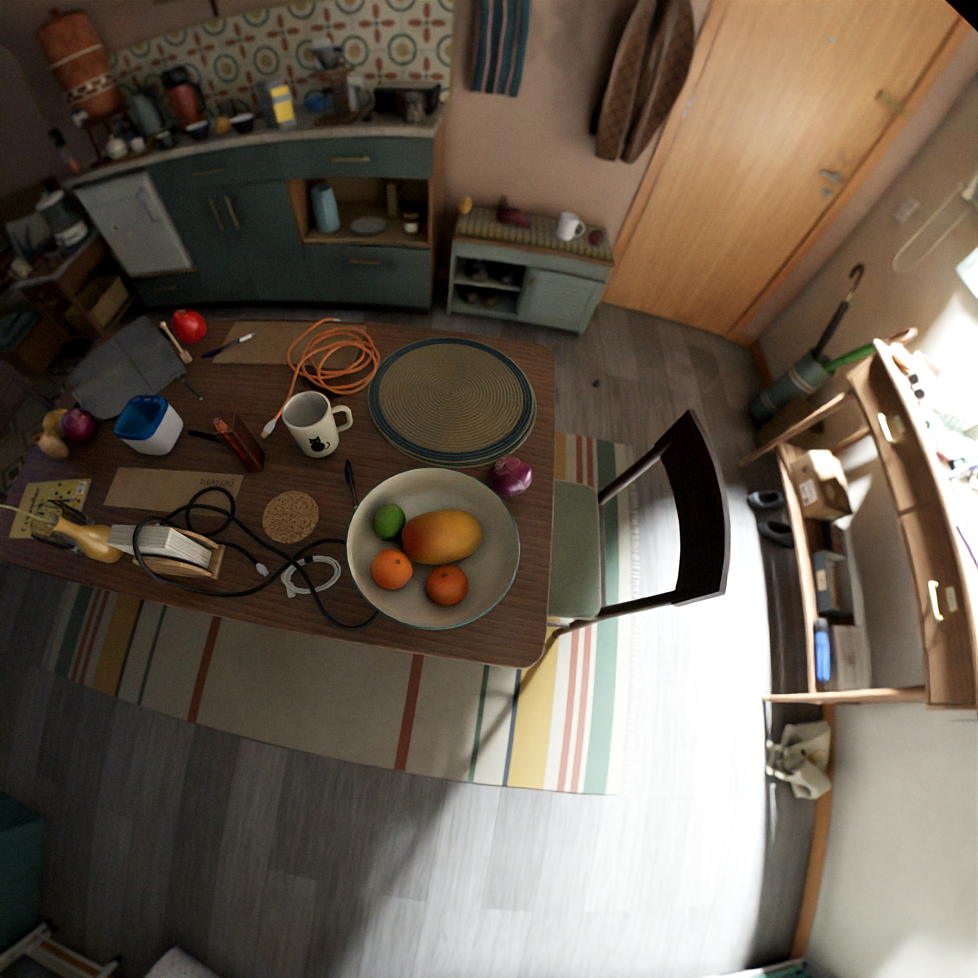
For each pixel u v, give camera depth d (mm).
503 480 540
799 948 804
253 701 1190
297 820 1077
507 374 667
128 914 938
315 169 1047
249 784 1110
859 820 825
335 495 596
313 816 1082
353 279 1527
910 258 704
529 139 1100
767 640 1238
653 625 1266
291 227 1287
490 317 1743
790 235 1099
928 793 616
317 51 676
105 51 677
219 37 733
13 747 1103
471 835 1065
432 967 922
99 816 1048
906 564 870
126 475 614
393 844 1057
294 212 1234
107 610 1282
